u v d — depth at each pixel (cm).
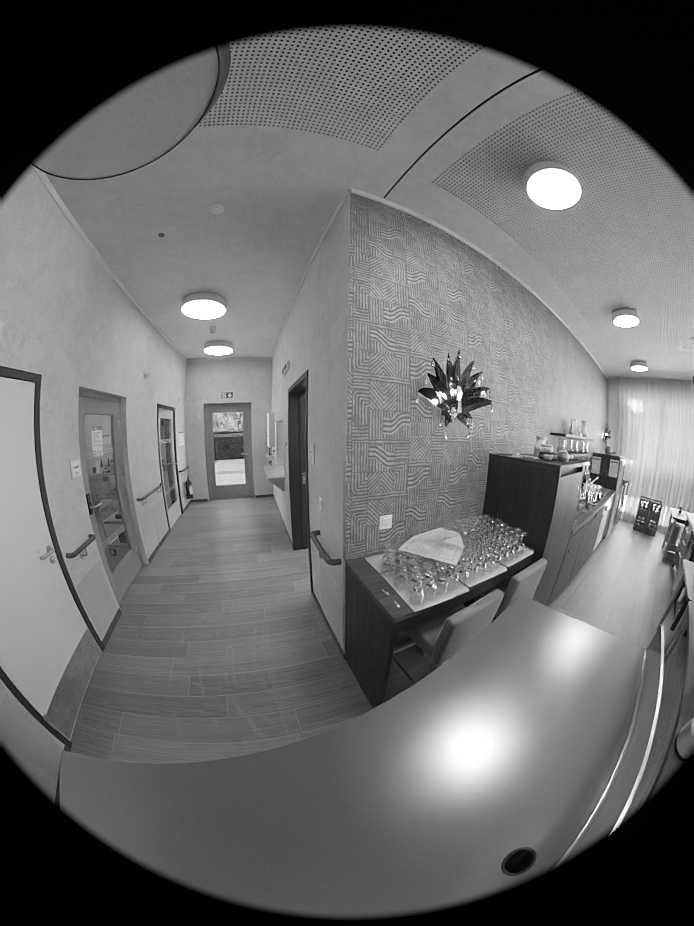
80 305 86.6
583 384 259.3
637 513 277.5
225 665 132.8
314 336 175.1
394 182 85.7
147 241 98.4
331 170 76.8
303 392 282.8
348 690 124.8
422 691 43.2
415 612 93.1
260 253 162.1
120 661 99.3
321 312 156.3
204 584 227.8
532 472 137.1
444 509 160.8
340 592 150.2
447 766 22.6
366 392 124.8
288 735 87.5
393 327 124.2
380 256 112.8
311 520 210.9
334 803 16.7
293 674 135.7
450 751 26.0
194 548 303.4
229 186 76.3
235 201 92.1
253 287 222.0
